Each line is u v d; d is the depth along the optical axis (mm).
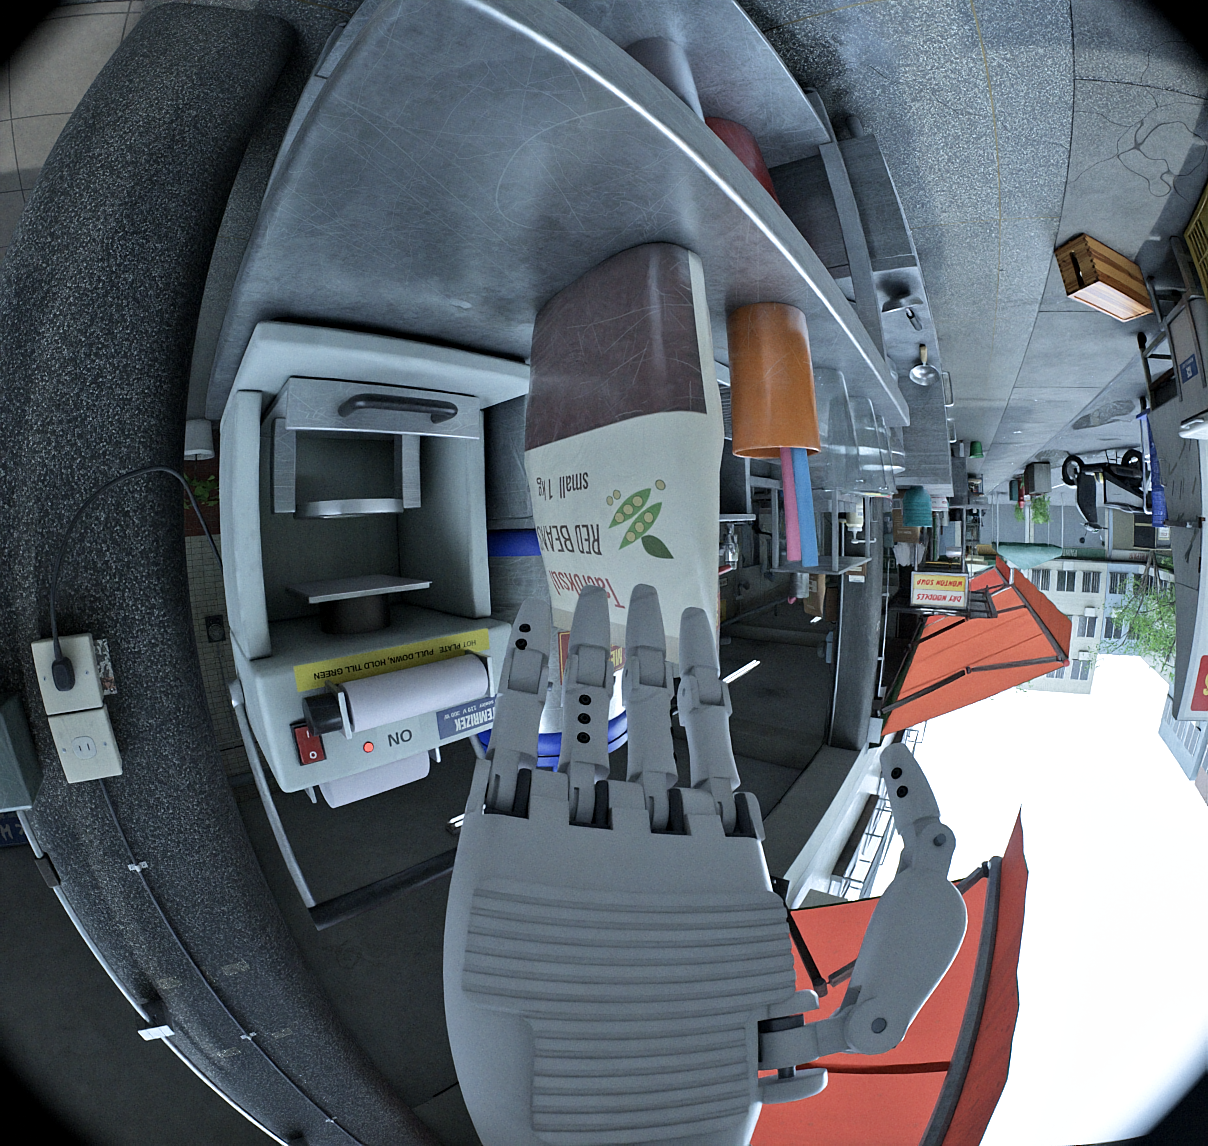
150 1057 620
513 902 78
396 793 3851
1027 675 2999
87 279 269
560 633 598
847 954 1361
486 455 549
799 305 306
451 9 69
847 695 3774
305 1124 361
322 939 1972
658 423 233
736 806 120
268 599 491
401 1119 537
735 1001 68
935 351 1097
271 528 491
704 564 239
